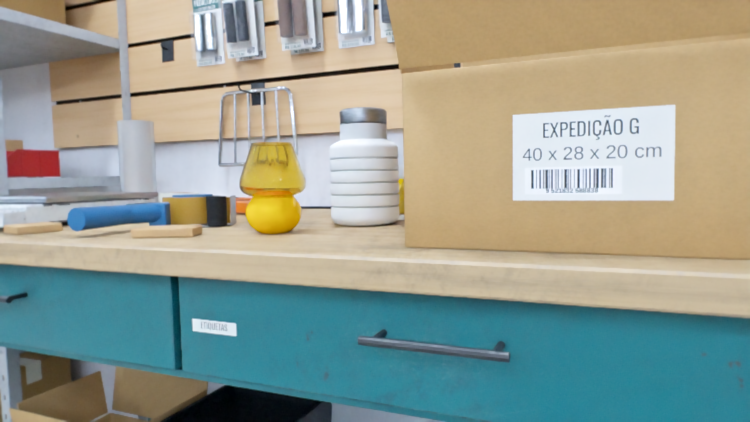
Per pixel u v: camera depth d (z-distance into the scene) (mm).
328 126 1391
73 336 785
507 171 563
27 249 758
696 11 472
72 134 1771
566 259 509
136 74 1641
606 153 524
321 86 1391
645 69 506
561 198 544
